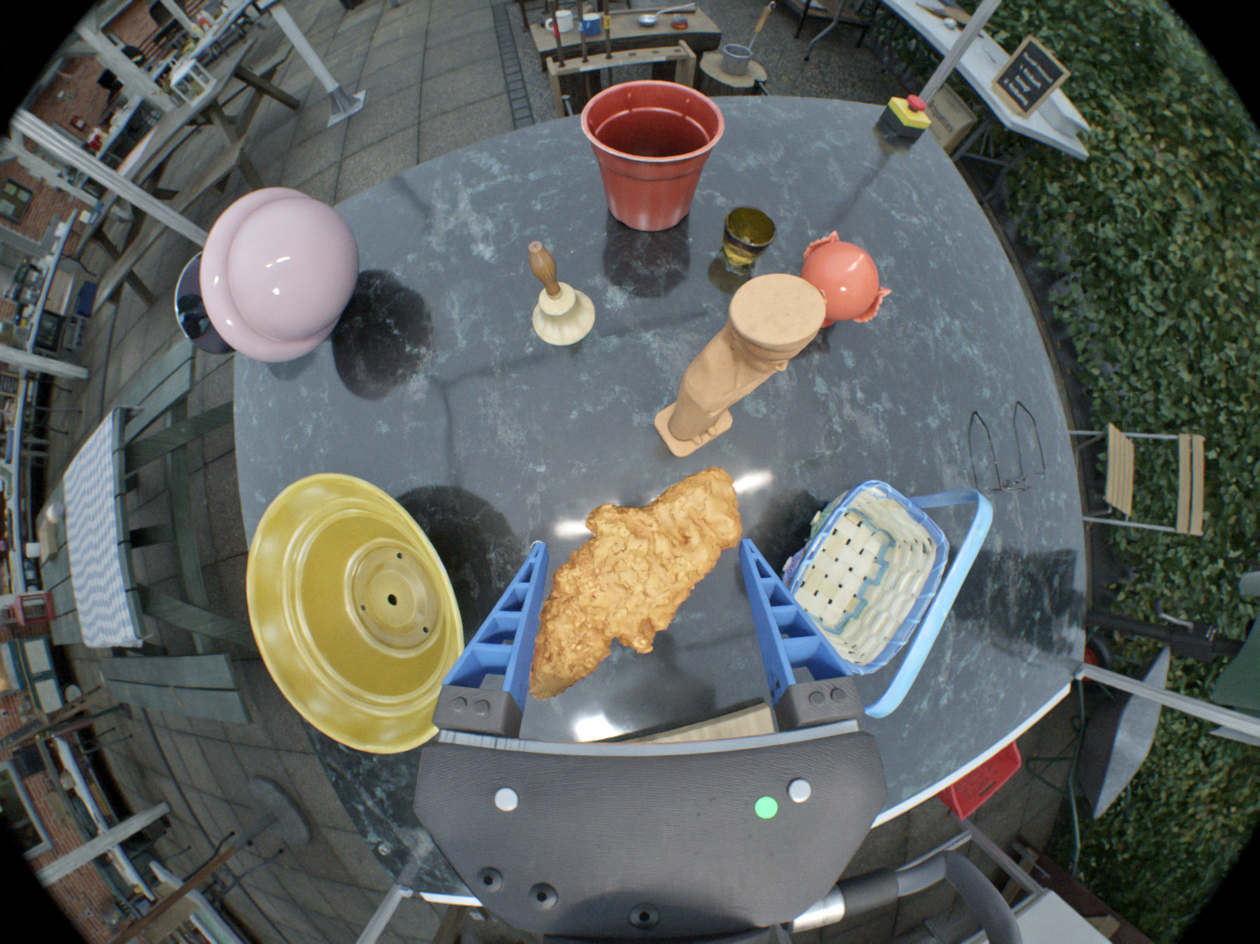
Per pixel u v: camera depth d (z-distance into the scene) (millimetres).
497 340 487
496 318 489
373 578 460
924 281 492
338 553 440
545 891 53
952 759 447
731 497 154
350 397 485
